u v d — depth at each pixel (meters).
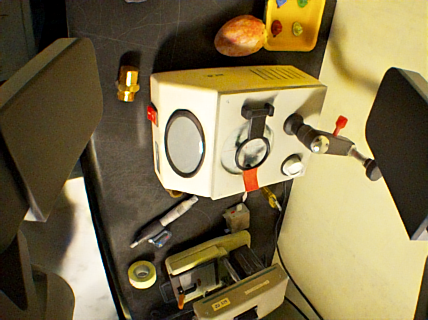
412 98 0.060
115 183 0.473
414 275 0.493
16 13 0.354
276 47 0.454
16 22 0.361
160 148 0.415
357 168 0.552
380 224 0.536
